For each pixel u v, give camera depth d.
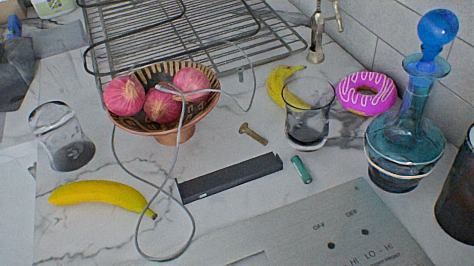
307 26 0.889
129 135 0.678
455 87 0.543
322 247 0.469
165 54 0.828
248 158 0.609
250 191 0.561
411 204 0.516
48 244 0.531
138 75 0.670
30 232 0.919
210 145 0.639
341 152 0.597
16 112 0.764
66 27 1.005
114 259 0.503
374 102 0.627
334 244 0.471
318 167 0.580
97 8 1.085
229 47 0.858
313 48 0.786
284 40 0.855
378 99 0.627
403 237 0.467
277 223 0.500
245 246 0.481
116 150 0.654
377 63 0.705
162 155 0.634
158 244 0.513
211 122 0.681
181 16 0.900
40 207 0.580
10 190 0.818
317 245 0.472
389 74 0.680
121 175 0.611
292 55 0.808
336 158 0.589
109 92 0.572
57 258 0.513
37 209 0.578
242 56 0.791
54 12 1.056
